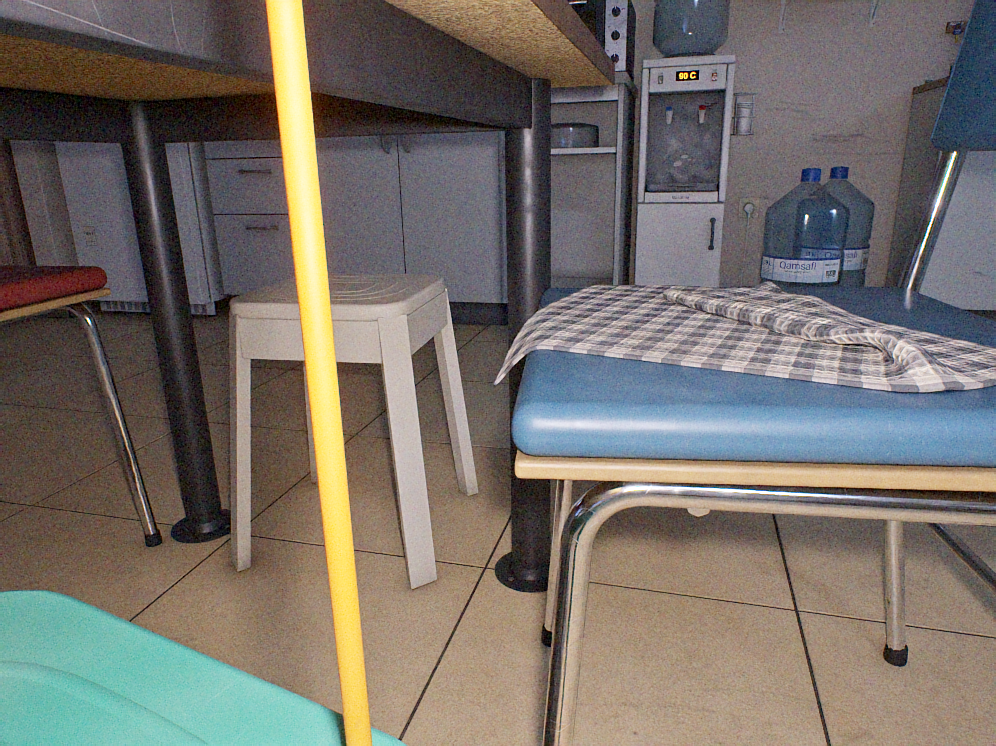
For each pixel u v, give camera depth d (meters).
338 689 0.823
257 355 0.987
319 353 0.160
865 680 0.818
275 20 0.139
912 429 0.359
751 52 2.640
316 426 0.165
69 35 0.218
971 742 0.728
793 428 0.366
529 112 0.818
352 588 0.180
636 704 0.790
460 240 2.550
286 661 0.872
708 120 2.499
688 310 0.605
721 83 2.349
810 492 0.385
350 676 0.186
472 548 1.120
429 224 2.564
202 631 0.932
